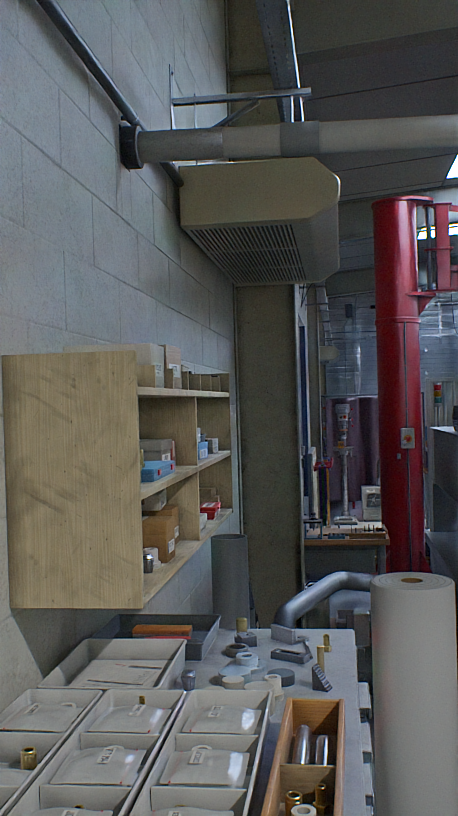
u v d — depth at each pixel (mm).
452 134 2418
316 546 5552
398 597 2792
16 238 1682
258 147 2497
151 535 1917
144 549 1868
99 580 1567
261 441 5230
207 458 2496
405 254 7797
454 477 5343
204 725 1385
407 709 2787
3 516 1580
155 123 3046
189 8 3864
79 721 1423
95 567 1568
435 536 6231
